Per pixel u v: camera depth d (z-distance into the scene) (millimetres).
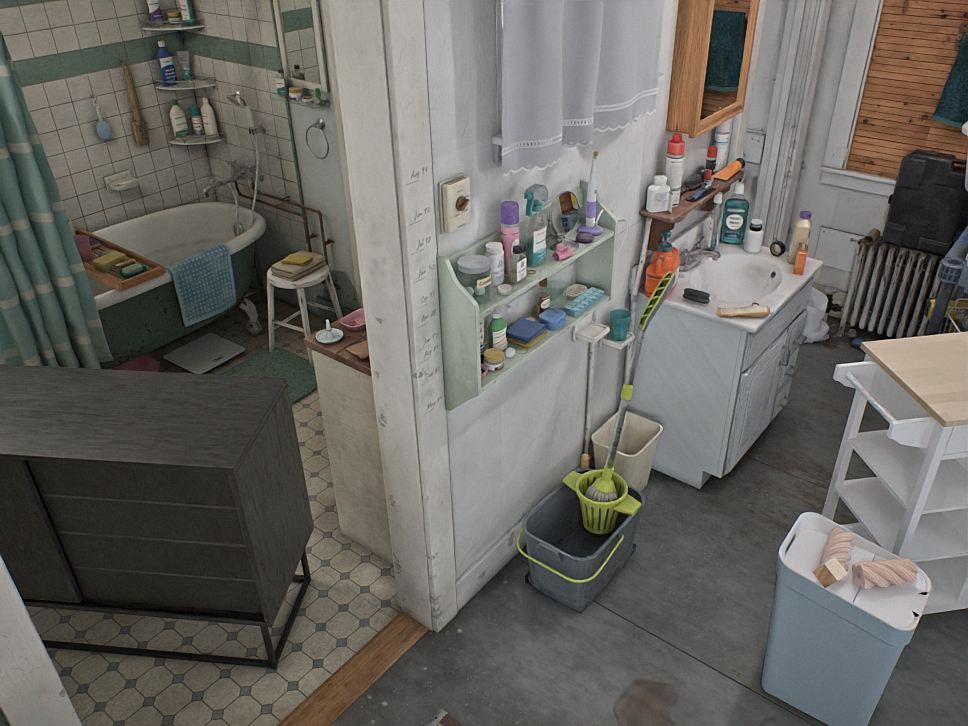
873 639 2081
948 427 2140
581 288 2603
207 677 2519
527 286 2170
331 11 1725
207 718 2399
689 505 3133
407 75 1724
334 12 1714
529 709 2403
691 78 2662
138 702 2449
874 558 2218
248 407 2289
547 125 2034
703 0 2529
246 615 2402
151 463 2087
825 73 3860
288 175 4078
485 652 2577
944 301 2861
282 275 3892
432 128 1868
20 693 1466
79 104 3837
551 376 2729
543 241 2239
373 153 1829
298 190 4082
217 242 4422
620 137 2570
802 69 3739
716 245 3231
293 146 3949
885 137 3817
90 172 3982
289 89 3659
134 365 3973
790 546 2260
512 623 2672
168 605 2443
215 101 4195
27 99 3651
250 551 2223
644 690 2449
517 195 2226
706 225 3322
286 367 4019
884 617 2048
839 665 2197
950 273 2797
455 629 2655
